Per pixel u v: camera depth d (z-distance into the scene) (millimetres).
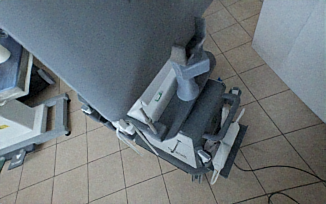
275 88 1500
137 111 741
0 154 1731
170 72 799
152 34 317
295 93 1438
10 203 1594
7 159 1692
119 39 274
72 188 1516
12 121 1600
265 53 1599
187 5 379
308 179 1174
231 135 1110
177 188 1313
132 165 1478
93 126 1768
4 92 1121
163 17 323
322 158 1211
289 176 1199
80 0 215
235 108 820
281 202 1149
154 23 310
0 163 1647
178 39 415
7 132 1691
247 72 1635
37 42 214
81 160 1619
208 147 922
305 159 1225
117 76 311
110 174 1489
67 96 1951
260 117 1415
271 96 1475
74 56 246
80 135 1754
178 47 411
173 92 823
